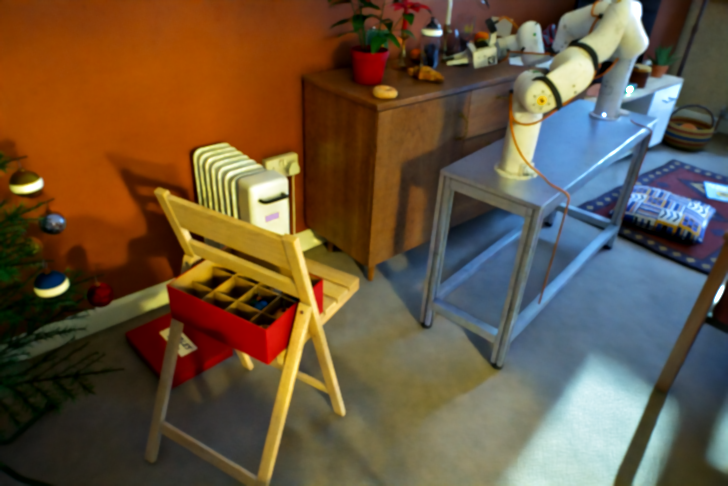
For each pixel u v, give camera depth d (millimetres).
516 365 1876
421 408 1693
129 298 1950
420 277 2300
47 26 1430
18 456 1480
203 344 1839
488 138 2244
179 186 1895
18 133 1495
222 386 1729
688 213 2662
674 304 2225
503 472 1512
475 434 1618
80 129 1597
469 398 1737
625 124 2152
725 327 1610
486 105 2132
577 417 1693
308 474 1477
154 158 1788
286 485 1446
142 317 1994
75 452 1499
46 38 1440
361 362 1852
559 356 1926
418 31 2324
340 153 1991
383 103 1754
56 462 1470
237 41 1800
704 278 2402
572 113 2241
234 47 1802
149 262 1950
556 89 1434
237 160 1774
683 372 1887
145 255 1927
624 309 2179
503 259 2454
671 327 2096
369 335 1971
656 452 1595
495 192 1582
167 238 1955
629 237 2663
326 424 1622
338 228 2166
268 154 2087
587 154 1853
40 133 1531
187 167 1883
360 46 1959
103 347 1852
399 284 2250
